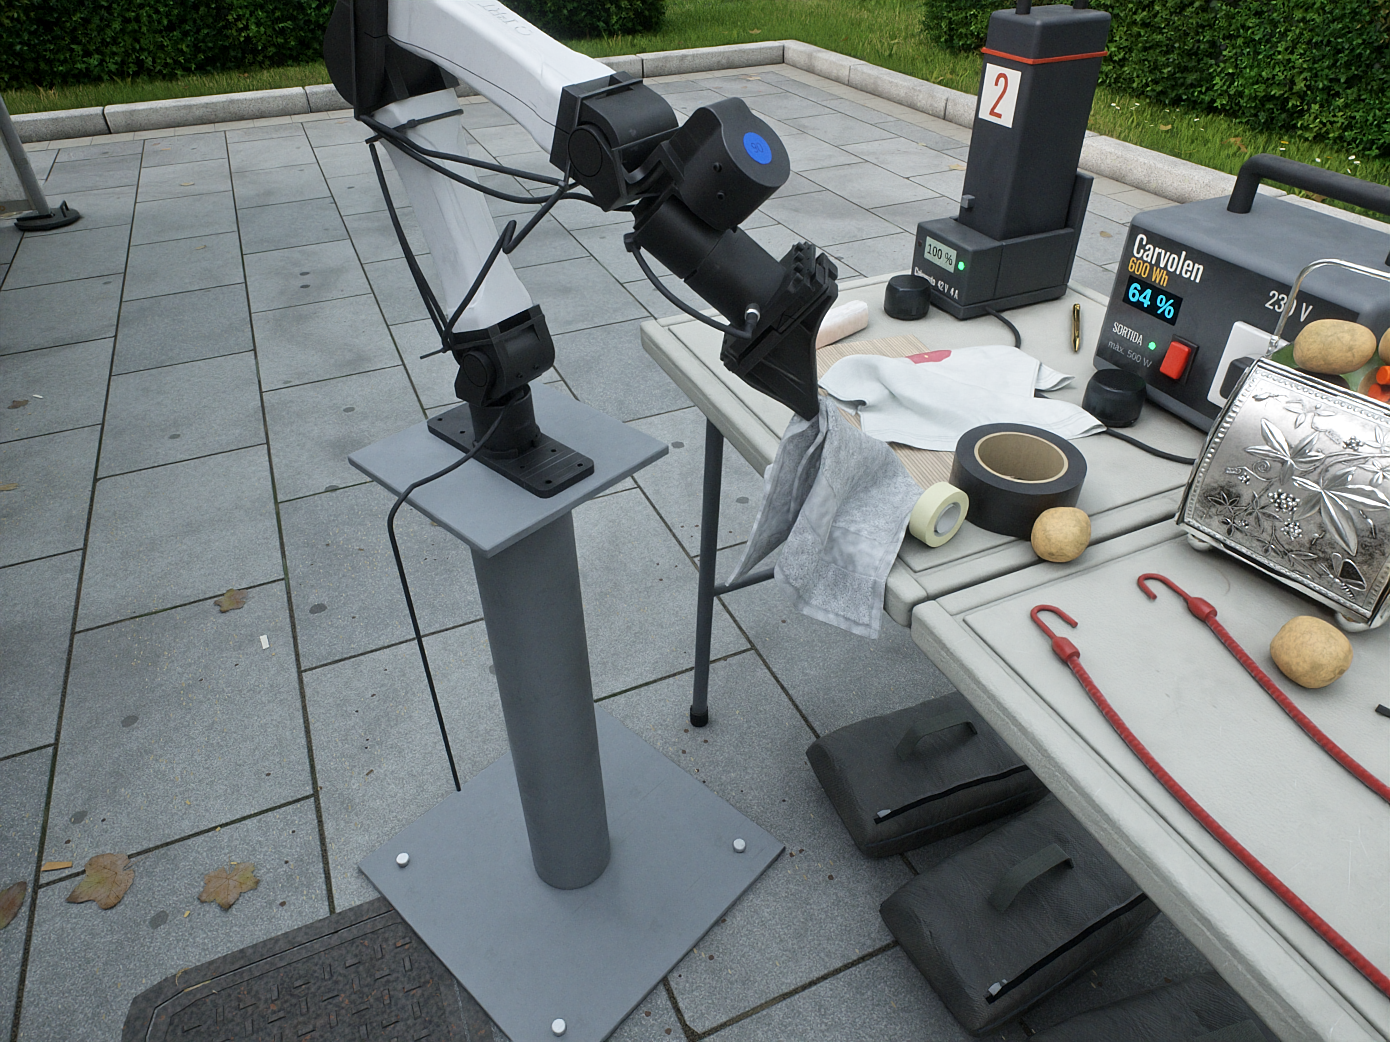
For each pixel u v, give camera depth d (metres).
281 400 2.552
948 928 1.178
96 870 1.378
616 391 2.567
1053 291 1.219
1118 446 0.937
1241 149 3.984
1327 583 0.697
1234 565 0.782
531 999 1.205
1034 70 1.037
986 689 0.680
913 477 0.891
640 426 2.411
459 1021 1.193
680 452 2.305
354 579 1.922
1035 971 1.134
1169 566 0.782
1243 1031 1.024
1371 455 0.651
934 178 4.135
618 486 2.187
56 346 2.855
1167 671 0.684
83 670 1.719
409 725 1.600
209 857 1.395
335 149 4.679
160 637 1.788
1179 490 0.879
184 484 2.219
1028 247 1.158
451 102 0.780
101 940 1.291
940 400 0.963
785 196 3.958
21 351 2.826
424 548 2.004
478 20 0.666
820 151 4.521
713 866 1.357
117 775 1.522
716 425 1.038
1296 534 0.693
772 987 1.225
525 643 1.035
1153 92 4.587
